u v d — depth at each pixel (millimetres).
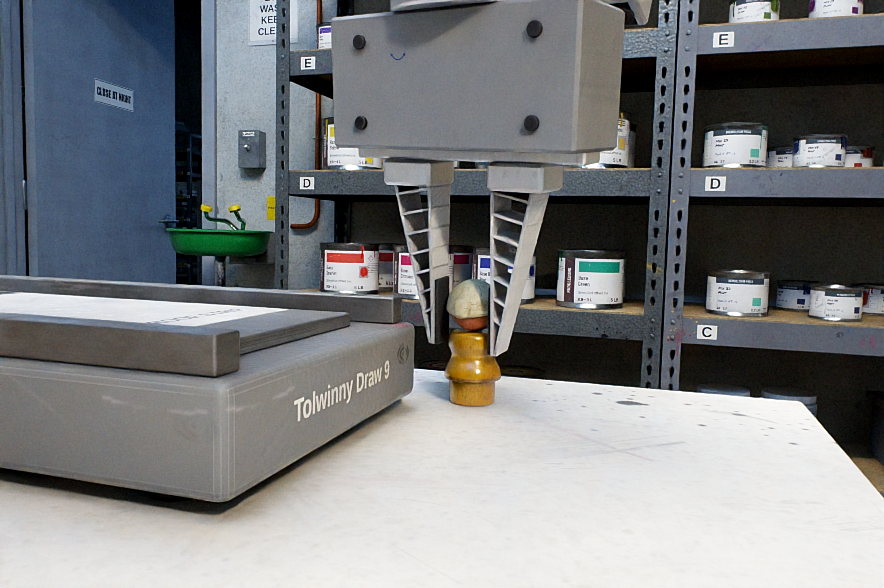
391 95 303
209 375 190
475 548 180
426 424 298
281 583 160
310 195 1986
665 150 1521
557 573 168
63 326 204
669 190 1888
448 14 281
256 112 2251
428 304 343
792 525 200
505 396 354
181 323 252
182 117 15352
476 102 282
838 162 1467
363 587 159
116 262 3195
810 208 1788
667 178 1524
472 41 278
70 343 204
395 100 303
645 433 292
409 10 292
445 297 340
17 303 304
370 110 311
